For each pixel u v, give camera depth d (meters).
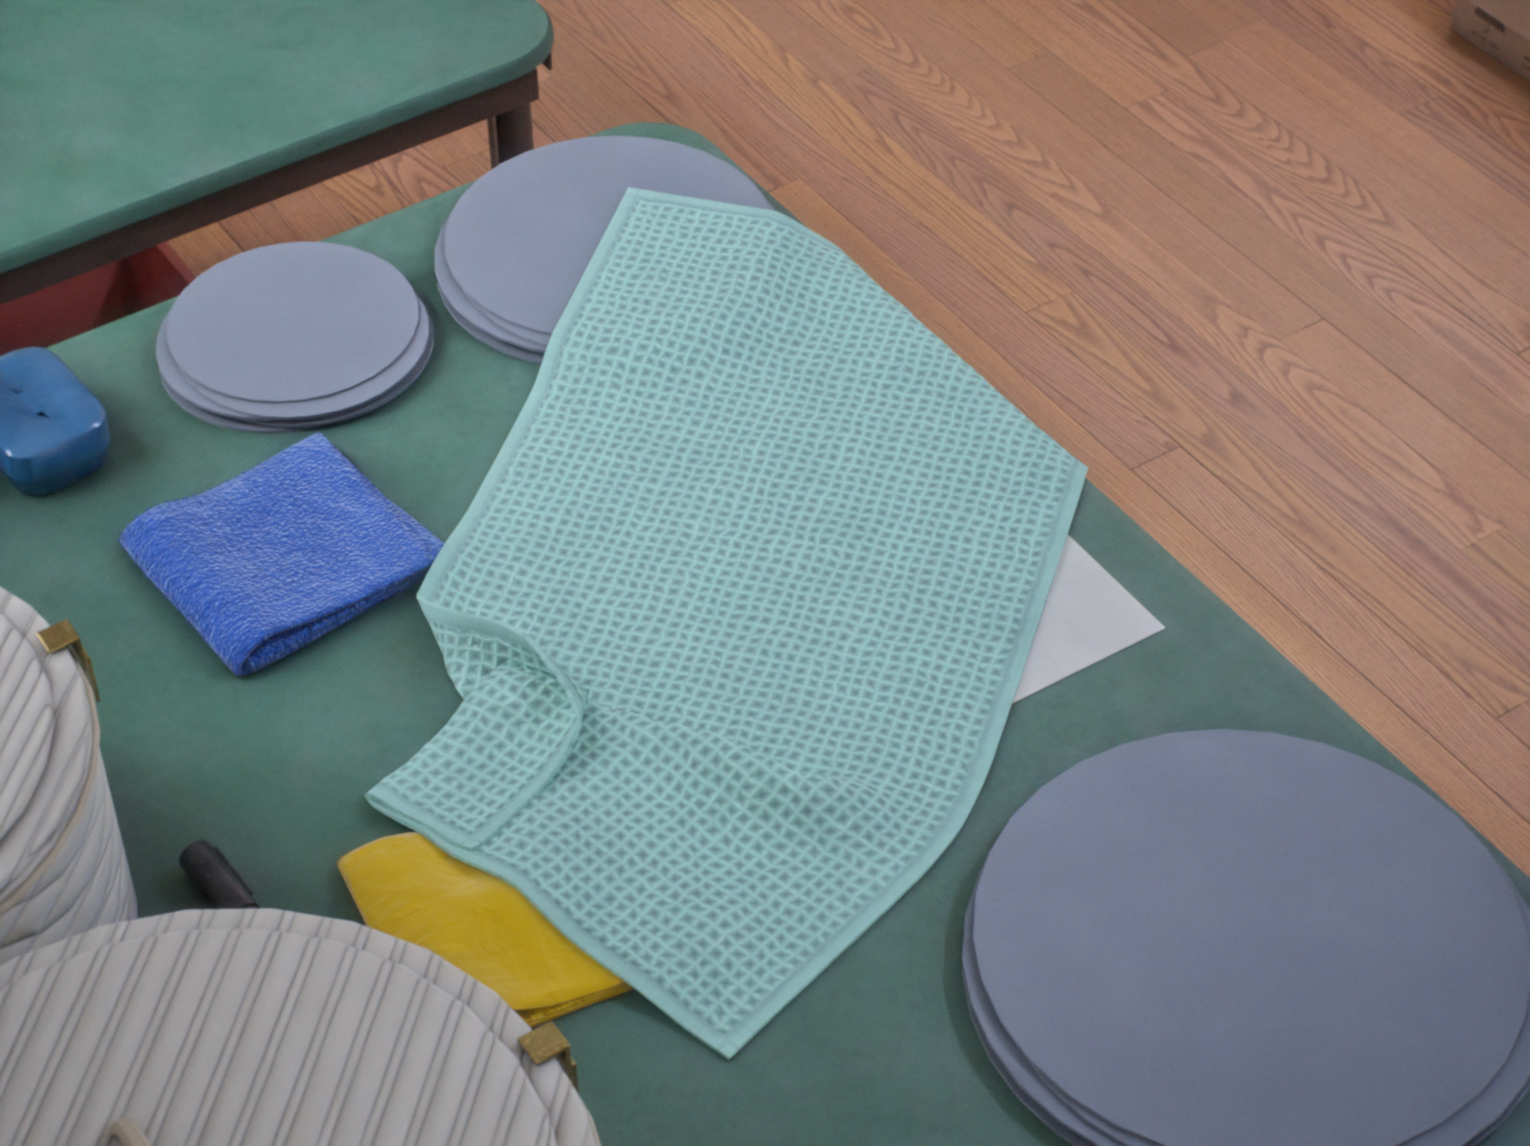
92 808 1.248
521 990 1.309
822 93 3.042
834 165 2.953
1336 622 2.485
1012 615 1.485
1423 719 2.405
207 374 1.608
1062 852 1.360
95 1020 1.102
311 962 1.121
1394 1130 1.247
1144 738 1.429
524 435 1.587
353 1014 1.103
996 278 2.821
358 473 1.550
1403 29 3.121
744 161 2.958
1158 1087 1.264
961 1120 1.269
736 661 1.463
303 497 1.538
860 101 3.031
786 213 1.731
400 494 1.558
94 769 1.242
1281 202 2.904
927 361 1.625
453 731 1.419
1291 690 1.451
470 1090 1.078
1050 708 1.444
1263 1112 1.255
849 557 1.516
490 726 1.417
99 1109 1.073
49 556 1.526
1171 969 1.310
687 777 1.397
